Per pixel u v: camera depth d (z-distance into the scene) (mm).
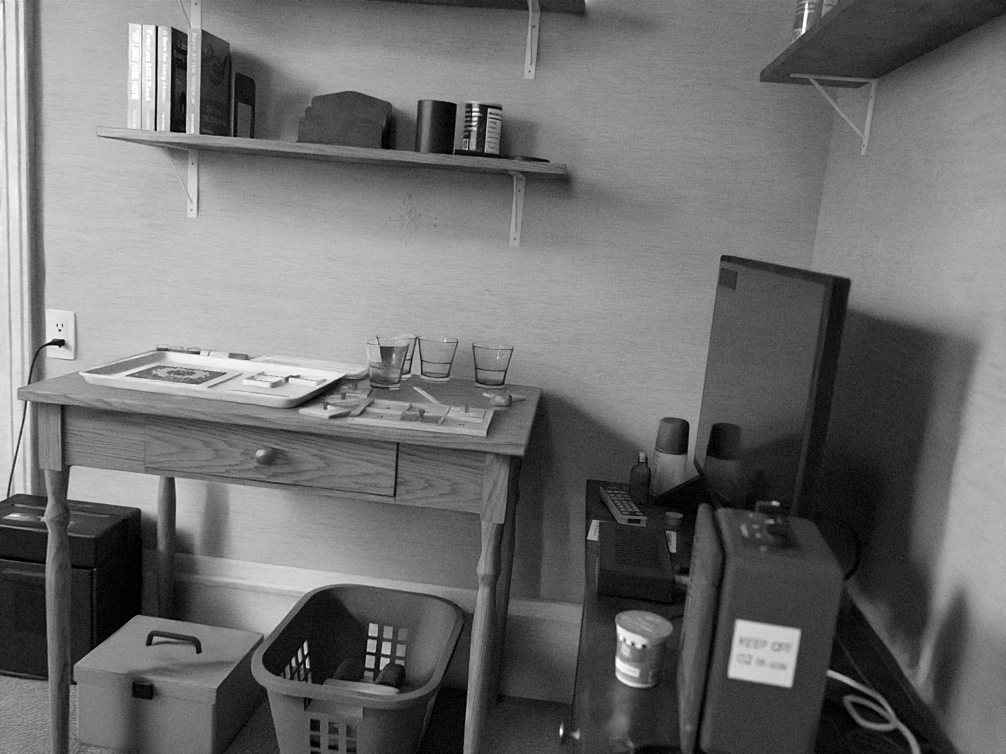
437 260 1846
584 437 1880
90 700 1661
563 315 1838
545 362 1860
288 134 1833
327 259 1871
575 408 1871
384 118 1725
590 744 878
